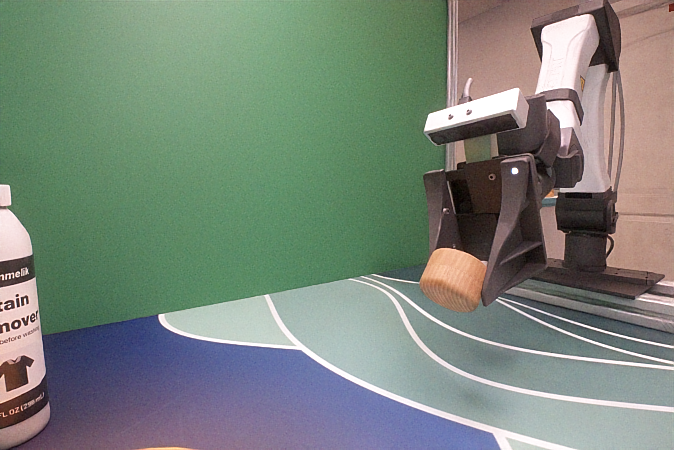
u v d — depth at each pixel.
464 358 0.392
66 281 0.460
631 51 2.048
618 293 0.478
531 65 2.487
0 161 0.410
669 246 1.958
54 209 0.447
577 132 0.412
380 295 0.632
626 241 2.137
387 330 0.474
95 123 0.466
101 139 0.472
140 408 0.300
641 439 0.253
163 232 0.529
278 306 0.574
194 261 0.559
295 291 0.658
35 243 0.437
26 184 0.427
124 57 0.480
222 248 0.585
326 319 0.516
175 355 0.400
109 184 0.482
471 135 0.318
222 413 0.295
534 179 0.280
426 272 0.283
